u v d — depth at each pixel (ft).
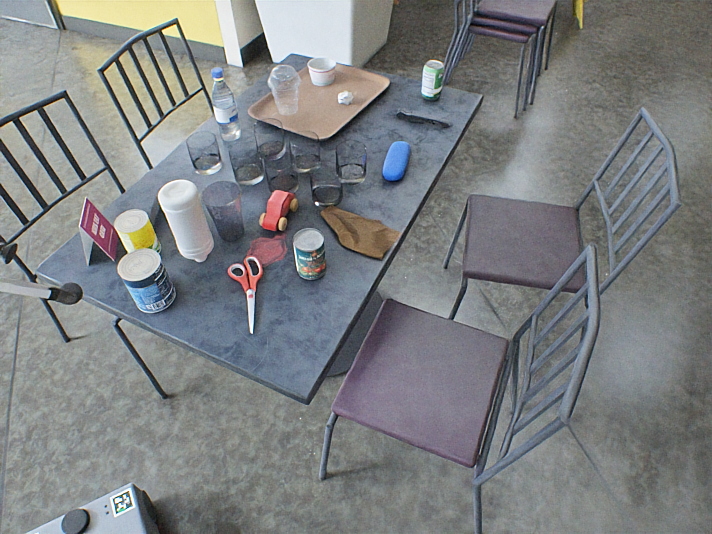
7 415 5.533
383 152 4.764
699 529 4.679
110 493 4.498
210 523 4.796
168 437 5.380
